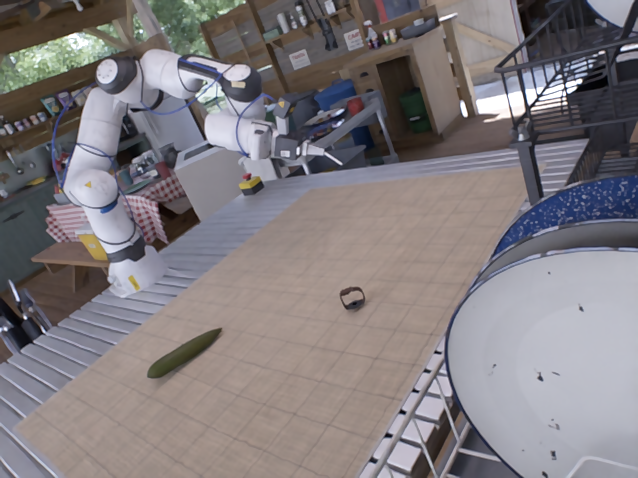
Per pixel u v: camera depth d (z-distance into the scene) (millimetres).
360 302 939
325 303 999
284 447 693
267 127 1184
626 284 281
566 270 295
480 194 1171
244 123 1201
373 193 1449
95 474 796
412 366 740
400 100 4418
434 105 4235
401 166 1573
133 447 820
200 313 1178
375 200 1393
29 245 5547
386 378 738
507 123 4122
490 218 1049
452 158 1460
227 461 710
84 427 931
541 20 7205
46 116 6168
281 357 890
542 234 320
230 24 5702
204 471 710
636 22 686
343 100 2990
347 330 886
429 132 4372
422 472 605
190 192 2934
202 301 1235
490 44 5318
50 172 6252
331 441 670
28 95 6091
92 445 870
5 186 5871
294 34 5273
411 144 4576
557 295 315
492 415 398
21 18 6345
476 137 4107
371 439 647
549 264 297
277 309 1050
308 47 5257
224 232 1663
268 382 839
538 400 376
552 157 1203
